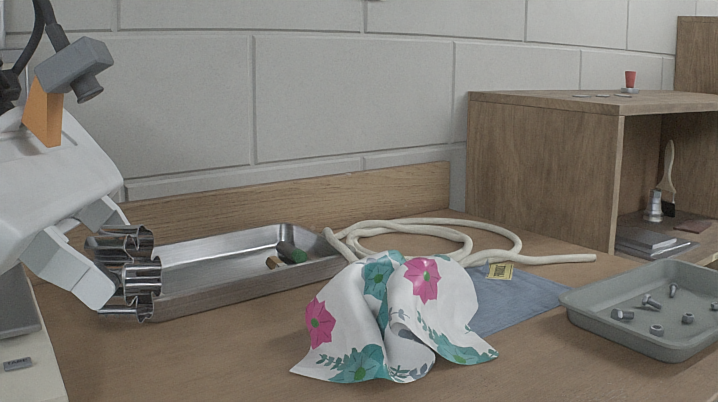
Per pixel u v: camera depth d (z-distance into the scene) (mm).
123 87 758
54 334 570
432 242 954
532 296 740
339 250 771
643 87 1628
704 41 1650
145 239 347
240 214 888
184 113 824
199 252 814
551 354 592
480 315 682
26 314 461
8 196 238
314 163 988
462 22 1147
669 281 786
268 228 892
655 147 1708
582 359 581
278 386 515
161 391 488
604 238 990
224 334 608
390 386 526
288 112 937
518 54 1267
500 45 1227
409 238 972
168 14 781
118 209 370
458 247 932
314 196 971
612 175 964
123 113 764
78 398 460
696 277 764
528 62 1292
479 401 505
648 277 768
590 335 635
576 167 1015
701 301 720
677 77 1731
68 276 273
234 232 853
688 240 1389
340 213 1010
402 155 1106
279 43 905
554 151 1046
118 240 306
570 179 1028
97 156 388
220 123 864
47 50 679
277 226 903
